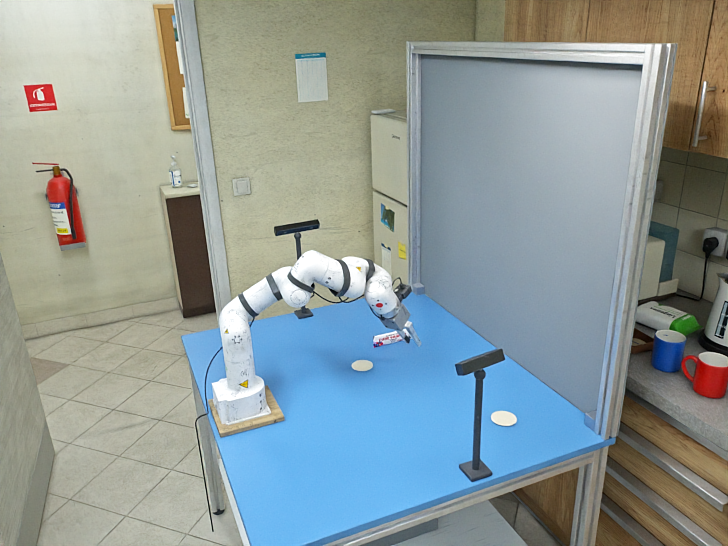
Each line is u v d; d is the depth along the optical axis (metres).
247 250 2.992
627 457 1.827
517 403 1.785
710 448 1.511
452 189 2.177
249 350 1.692
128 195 4.019
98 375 3.595
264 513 1.414
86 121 3.776
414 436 1.658
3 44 3.480
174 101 3.926
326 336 2.211
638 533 1.802
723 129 1.641
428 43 2.074
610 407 1.578
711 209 2.065
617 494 1.897
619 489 1.885
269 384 1.926
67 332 4.132
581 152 1.560
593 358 1.656
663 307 1.974
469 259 2.155
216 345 2.177
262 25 2.672
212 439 2.392
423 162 2.339
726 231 2.015
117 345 3.934
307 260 1.644
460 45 1.901
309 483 1.502
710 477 1.569
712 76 1.643
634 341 1.864
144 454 2.906
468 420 1.716
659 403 1.624
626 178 1.440
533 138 1.722
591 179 1.545
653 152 1.339
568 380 1.771
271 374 1.981
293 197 2.996
